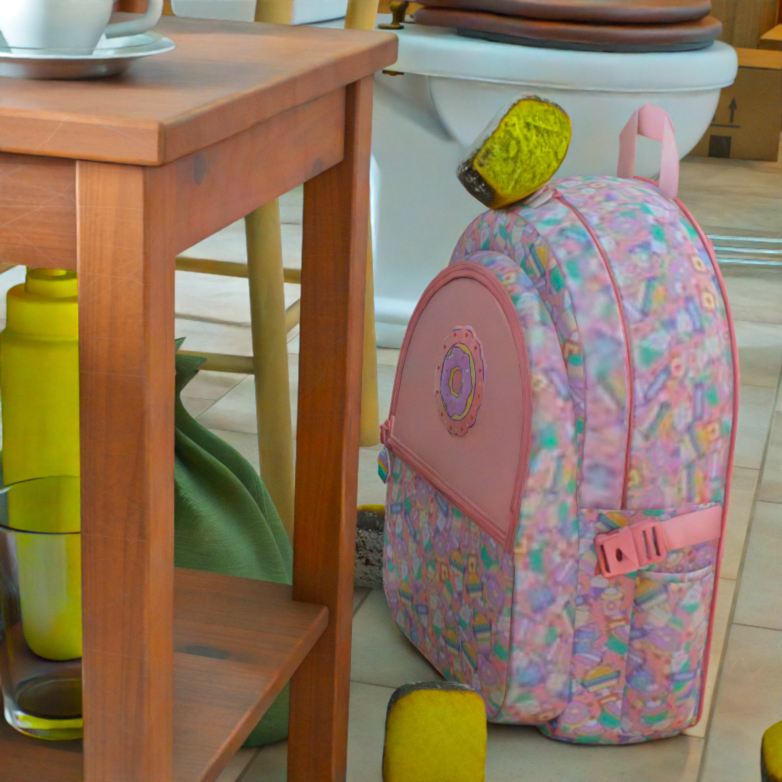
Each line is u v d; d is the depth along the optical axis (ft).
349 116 3.529
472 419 4.498
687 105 7.389
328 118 3.416
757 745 4.600
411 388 4.874
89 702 2.783
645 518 4.340
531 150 4.493
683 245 4.340
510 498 4.330
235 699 3.431
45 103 2.538
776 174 12.512
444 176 7.787
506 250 4.522
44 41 2.769
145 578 2.694
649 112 4.584
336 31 3.569
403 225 7.897
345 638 3.929
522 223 4.463
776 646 5.172
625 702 4.493
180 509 4.240
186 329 8.098
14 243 2.616
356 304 3.680
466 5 7.471
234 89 2.747
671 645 4.406
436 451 4.719
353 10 6.051
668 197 4.523
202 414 6.962
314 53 3.215
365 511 5.419
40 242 2.605
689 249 4.340
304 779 4.001
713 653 5.112
